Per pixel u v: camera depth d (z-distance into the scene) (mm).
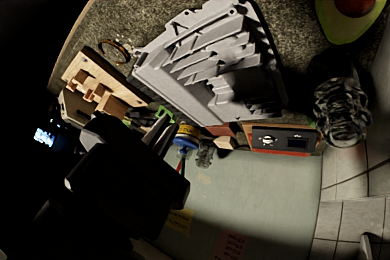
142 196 106
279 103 220
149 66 194
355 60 117
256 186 486
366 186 128
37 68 2071
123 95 356
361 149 156
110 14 162
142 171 112
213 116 284
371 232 215
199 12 136
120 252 65
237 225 454
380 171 102
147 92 264
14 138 2092
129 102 387
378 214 223
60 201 1299
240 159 562
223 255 422
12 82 1449
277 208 416
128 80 241
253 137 340
